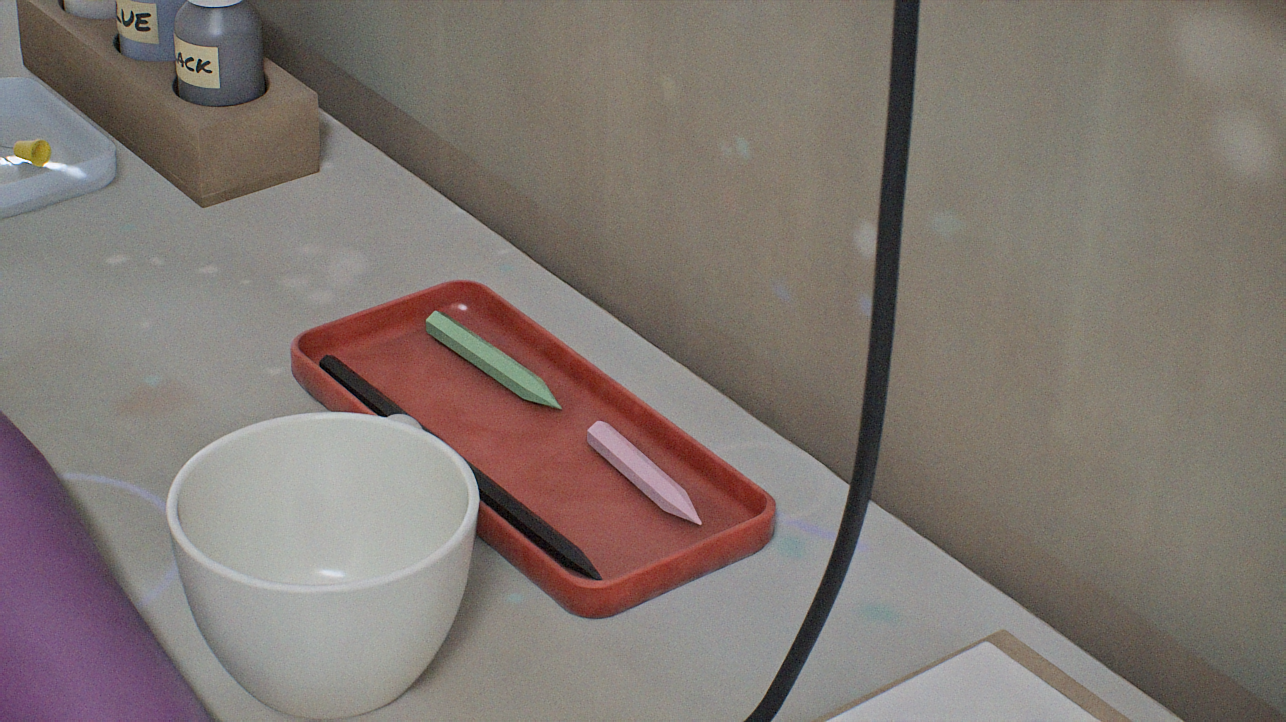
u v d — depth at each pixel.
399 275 1.105
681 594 0.932
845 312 0.972
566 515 0.964
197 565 0.837
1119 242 0.851
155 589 0.928
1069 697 0.872
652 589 0.923
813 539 0.960
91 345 1.056
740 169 0.997
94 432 1.006
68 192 1.155
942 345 0.934
